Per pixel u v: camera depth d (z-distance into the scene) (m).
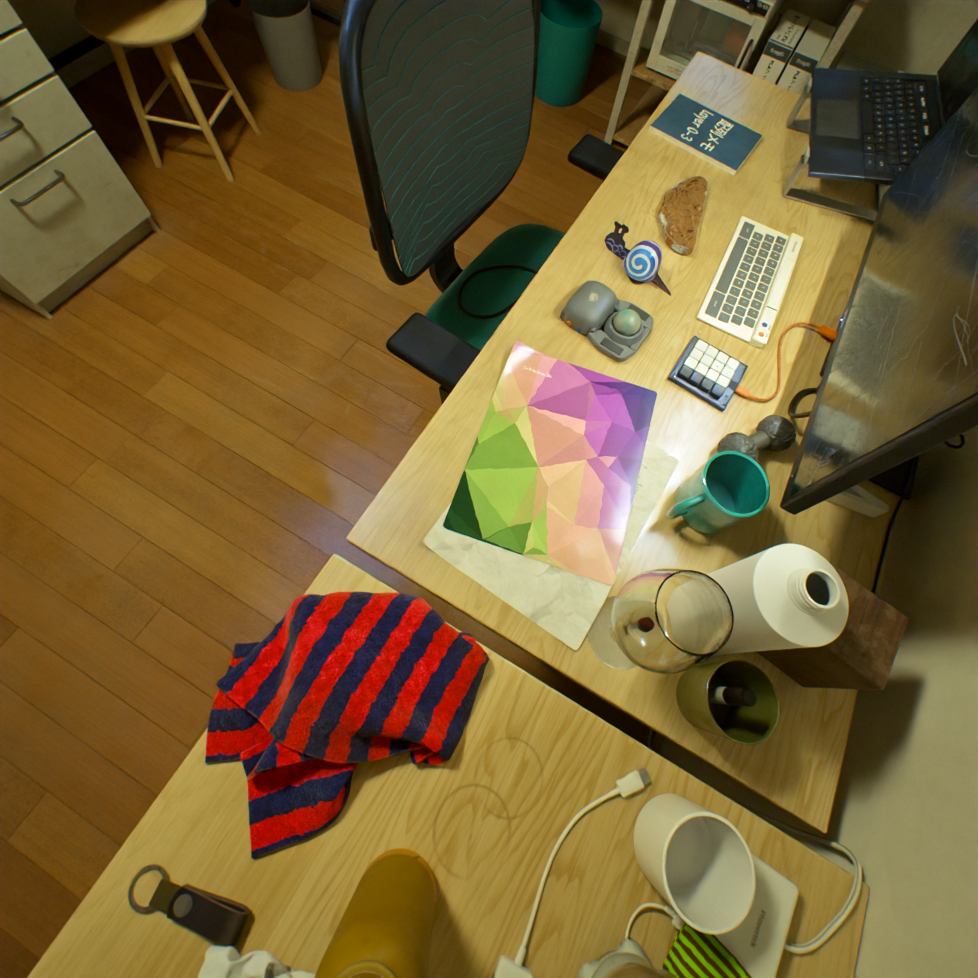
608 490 0.695
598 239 0.885
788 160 1.025
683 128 1.019
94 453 1.359
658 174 0.969
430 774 0.527
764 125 1.064
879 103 0.954
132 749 1.106
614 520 0.678
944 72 0.947
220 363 1.503
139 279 1.594
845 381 0.555
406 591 1.294
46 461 1.338
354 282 1.670
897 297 0.540
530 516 0.669
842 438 0.492
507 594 0.627
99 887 0.467
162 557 1.270
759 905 0.488
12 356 1.448
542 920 0.489
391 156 0.770
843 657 0.506
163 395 1.445
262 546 1.304
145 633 1.199
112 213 1.500
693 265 0.882
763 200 0.968
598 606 0.628
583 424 0.733
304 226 1.746
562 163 2.003
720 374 0.778
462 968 0.469
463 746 0.540
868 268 0.672
